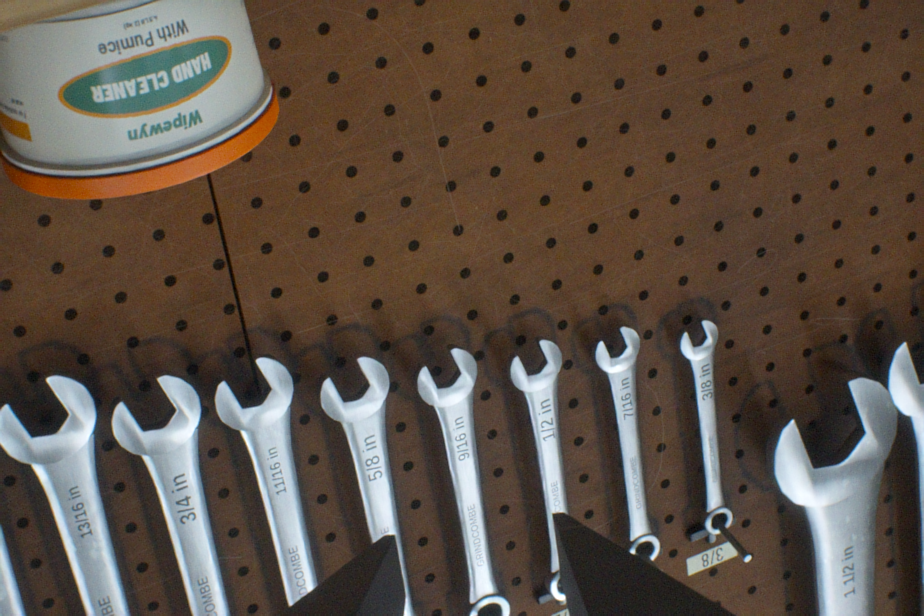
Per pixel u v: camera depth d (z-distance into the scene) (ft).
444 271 3.334
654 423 3.666
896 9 3.514
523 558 3.665
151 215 3.064
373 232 3.245
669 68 3.360
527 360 3.483
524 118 3.278
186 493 3.210
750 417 3.761
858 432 3.775
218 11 2.571
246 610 3.446
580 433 3.601
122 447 3.209
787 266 3.648
